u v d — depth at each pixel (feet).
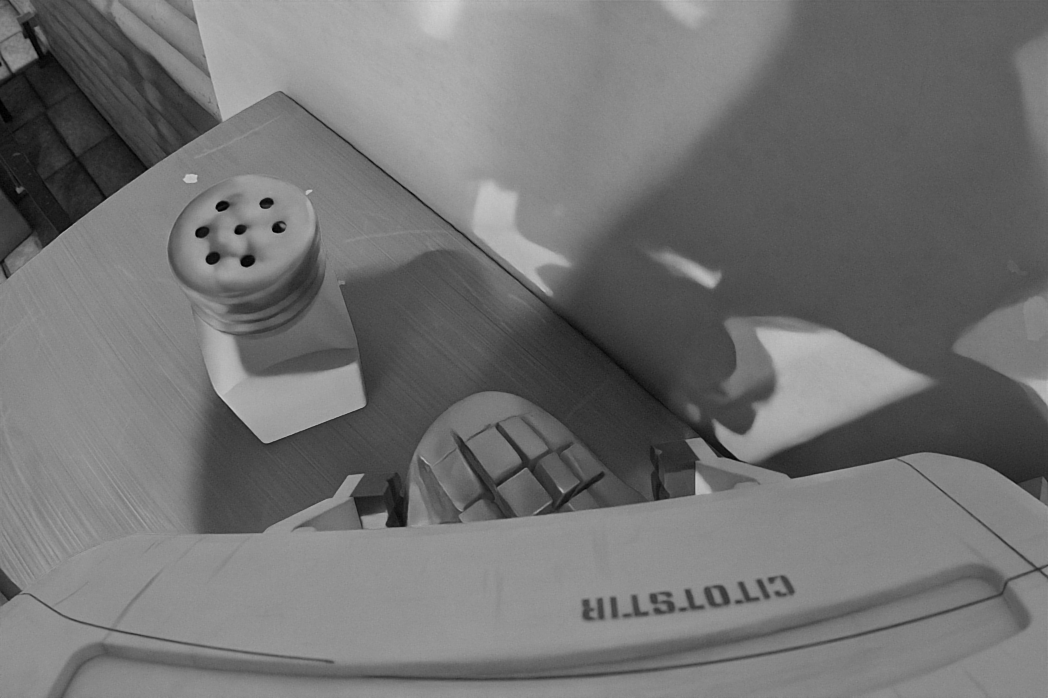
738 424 0.715
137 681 0.186
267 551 0.289
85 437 0.538
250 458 0.594
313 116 0.830
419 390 0.686
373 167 0.811
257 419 0.524
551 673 0.199
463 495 0.421
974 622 0.172
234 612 0.232
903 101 0.312
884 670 0.165
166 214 0.686
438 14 0.530
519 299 0.779
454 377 0.706
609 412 0.743
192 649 0.203
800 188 0.424
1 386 0.519
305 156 0.789
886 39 0.289
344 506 0.413
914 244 0.382
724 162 0.457
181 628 0.217
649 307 0.672
